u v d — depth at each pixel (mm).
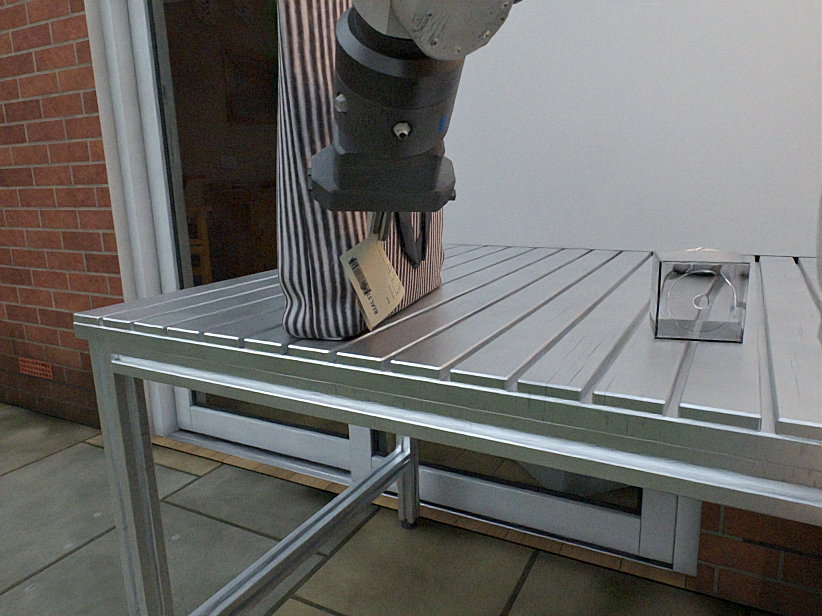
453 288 848
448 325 648
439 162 459
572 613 1236
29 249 2215
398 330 627
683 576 1339
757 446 393
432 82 376
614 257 1147
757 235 1073
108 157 1922
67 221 2072
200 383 674
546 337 586
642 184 1150
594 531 1435
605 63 1139
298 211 563
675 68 1084
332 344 582
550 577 1348
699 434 410
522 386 468
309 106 534
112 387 761
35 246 2193
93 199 1981
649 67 1104
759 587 1226
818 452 377
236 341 617
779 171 1038
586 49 1151
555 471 1665
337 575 1374
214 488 1777
